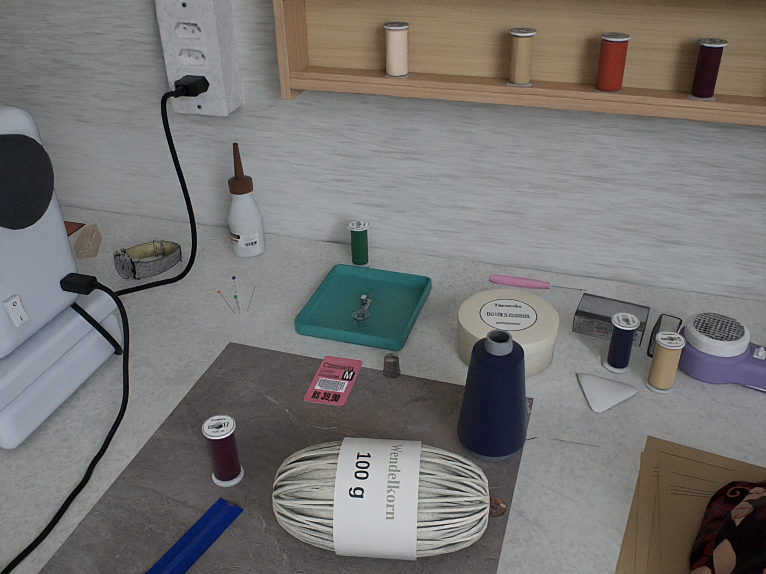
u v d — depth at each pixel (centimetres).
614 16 68.5
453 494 47.4
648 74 70.2
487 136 79.5
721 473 57.3
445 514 47.2
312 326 74.1
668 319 76.3
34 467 59.8
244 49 83.3
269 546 52.4
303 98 84.2
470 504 47.8
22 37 92.2
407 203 87.1
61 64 92.5
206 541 52.7
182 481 58.0
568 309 78.4
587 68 71.7
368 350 72.8
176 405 66.2
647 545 51.6
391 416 64.2
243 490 57.1
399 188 86.4
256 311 79.5
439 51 75.5
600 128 75.2
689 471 57.6
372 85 74.1
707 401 64.9
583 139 76.3
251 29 81.8
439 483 47.6
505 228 84.7
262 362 71.4
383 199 87.8
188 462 59.8
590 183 78.6
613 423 62.8
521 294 73.1
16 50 93.6
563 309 78.4
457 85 71.3
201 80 81.6
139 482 58.0
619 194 78.2
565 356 71.2
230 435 55.4
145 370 70.8
